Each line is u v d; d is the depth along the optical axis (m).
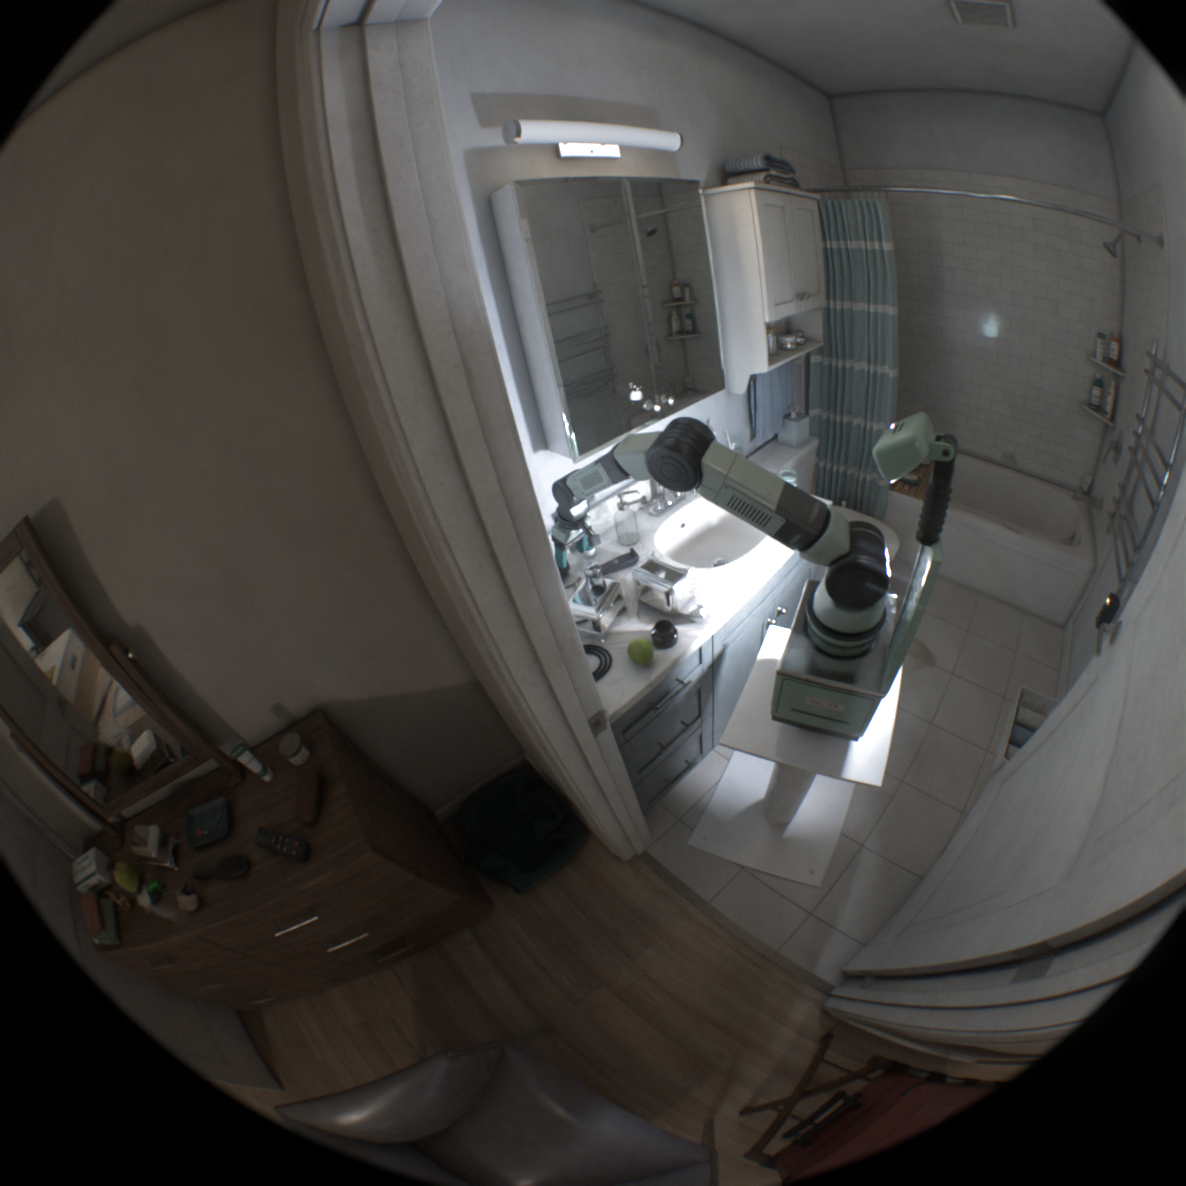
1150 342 0.674
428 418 0.414
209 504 0.680
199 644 0.702
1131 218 0.574
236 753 0.671
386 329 0.358
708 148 1.260
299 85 0.223
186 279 0.508
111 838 0.368
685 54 1.034
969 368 1.969
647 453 0.718
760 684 0.934
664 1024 0.628
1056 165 0.879
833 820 1.142
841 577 0.649
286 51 0.293
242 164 0.485
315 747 0.833
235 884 0.452
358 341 0.372
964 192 1.046
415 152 0.305
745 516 0.705
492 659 0.604
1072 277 1.163
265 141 0.493
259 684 0.830
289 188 0.552
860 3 0.615
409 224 0.325
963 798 1.006
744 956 0.805
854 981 0.553
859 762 0.698
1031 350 1.583
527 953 0.903
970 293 1.749
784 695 0.725
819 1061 0.323
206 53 0.247
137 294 0.434
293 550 0.843
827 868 0.994
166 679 0.637
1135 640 0.393
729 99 1.236
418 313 0.363
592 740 0.758
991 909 0.310
